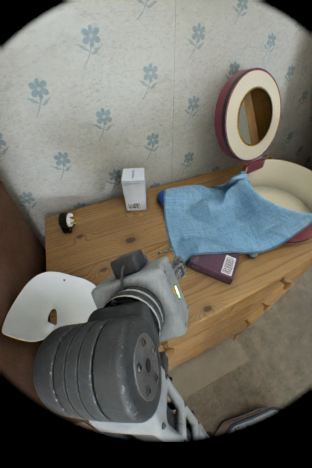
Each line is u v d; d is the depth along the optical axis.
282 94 0.685
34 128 0.447
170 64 0.480
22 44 0.329
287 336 1.126
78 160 0.547
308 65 0.639
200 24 0.439
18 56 0.341
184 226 0.563
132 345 0.117
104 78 0.443
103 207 0.622
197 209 0.572
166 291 0.207
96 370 0.101
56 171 0.539
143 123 0.556
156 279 0.208
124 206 0.625
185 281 0.447
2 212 0.397
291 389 0.907
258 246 0.492
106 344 0.111
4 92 0.372
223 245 0.490
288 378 0.955
